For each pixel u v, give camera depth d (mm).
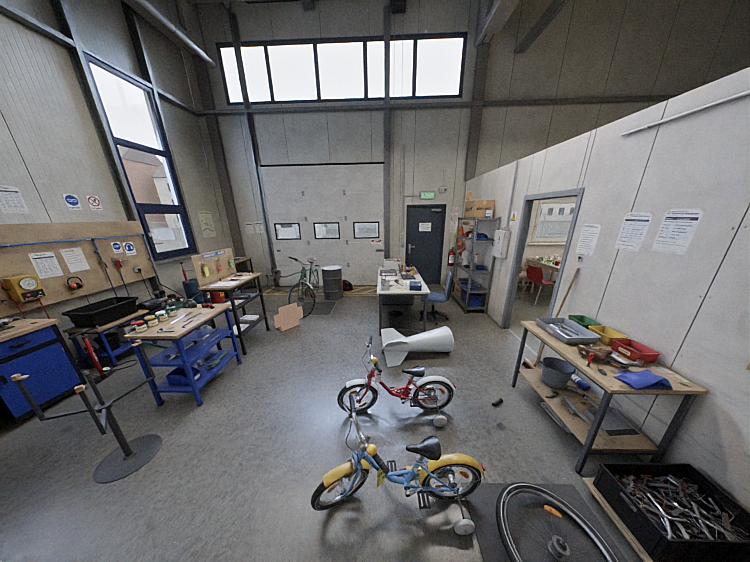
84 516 1511
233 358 3179
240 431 2092
